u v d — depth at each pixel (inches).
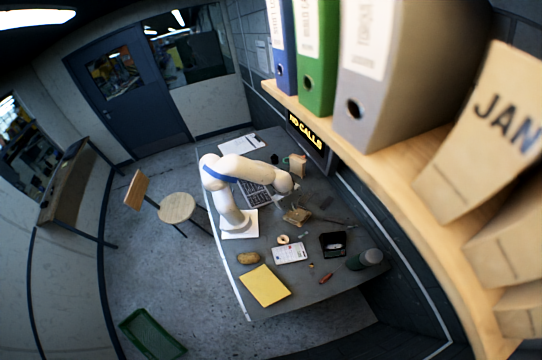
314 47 8.02
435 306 17.18
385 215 27.04
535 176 3.90
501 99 2.37
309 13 6.34
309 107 12.32
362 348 25.22
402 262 25.19
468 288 3.98
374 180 8.35
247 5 33.24
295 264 31.40
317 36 7.20
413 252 22.13
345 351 26.76
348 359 22.05
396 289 28.10
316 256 32.06
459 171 4.80
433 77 6.00
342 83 7.86
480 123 3.42
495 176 3.37
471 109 3.53
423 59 4.88
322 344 36.29
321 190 41.96
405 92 6.26
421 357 11.77
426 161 8.69
